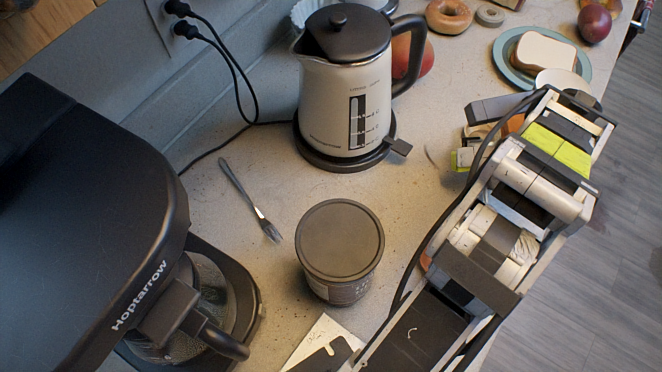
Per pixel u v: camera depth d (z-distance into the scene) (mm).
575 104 456
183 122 699
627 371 1292
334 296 500
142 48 568
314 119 585
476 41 799
